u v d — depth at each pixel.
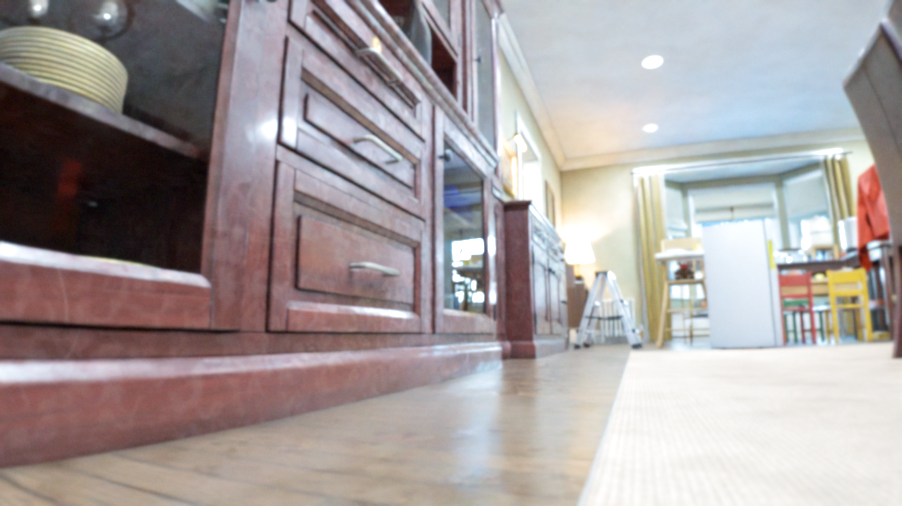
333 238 0.842
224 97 0.621
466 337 1.465
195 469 0.395
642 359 2.118
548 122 5.980
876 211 1.778
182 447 0.473
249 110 0.657
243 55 0.649
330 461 0.439
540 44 4.397
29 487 0.306
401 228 1.081
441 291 1.276
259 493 0.341
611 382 1.168
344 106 0.905
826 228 4.628
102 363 0.444
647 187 6.596
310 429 0.594
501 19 3.974
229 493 0.337
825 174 5.868
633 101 5.474
